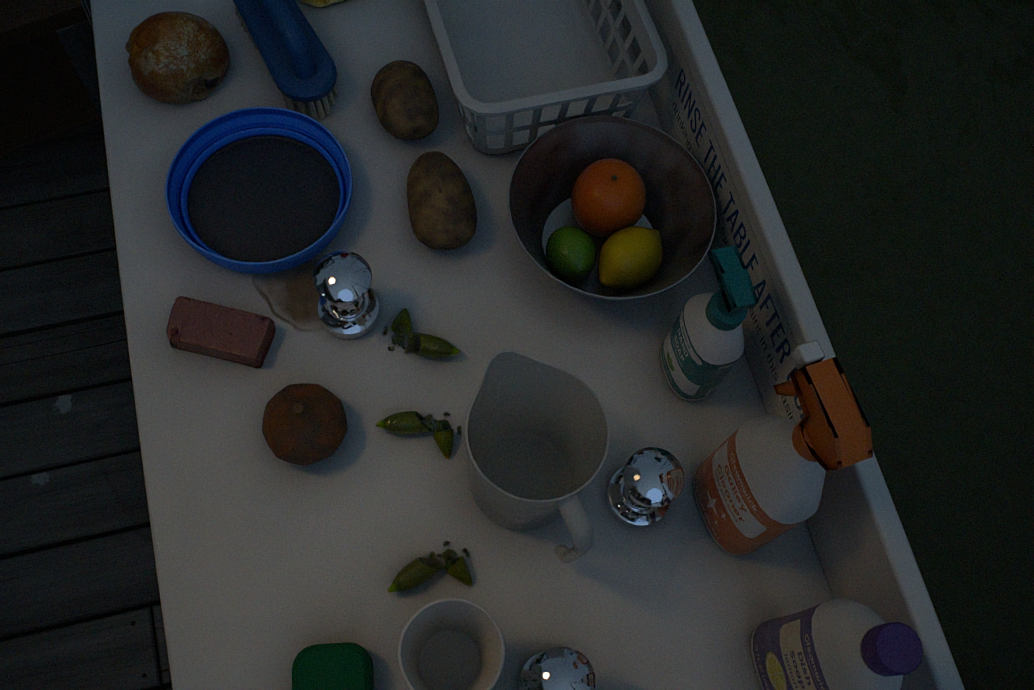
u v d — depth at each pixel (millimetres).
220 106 968
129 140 944
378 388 872
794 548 852
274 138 956
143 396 849
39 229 1880
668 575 833
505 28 1032
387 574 811
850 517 772
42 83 1816
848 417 610
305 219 924
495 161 972
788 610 831
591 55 1027
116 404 1764
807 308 794
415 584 795
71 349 1795
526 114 992
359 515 828
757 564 843
